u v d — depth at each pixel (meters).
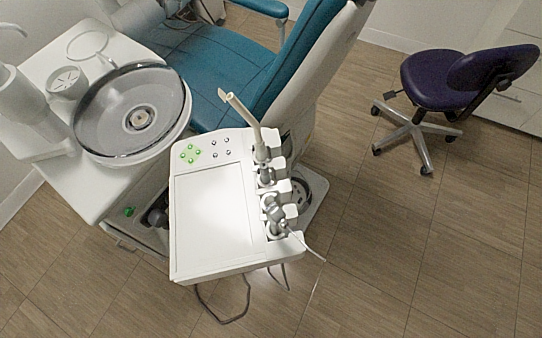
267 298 1.314
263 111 0.678
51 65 0.822
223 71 1.127
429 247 1.365
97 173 0.704
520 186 1.474
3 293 1.410
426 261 1.336
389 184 1.536
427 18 1.758
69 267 1.449
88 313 1.338
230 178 0.531
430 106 1.208
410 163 1.586
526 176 1.498
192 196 0.519
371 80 1.899
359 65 1.972
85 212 0.655
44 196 1.661
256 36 2.199
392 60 1.973
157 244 0.944
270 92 0.626
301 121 0.997
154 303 1.339
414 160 1.593
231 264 0.453
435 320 1.220
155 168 0.758
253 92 1.105
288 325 1.255
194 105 1.054
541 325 1.176
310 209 1.466
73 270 1.441
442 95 1.193
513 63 0.904
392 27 1.914
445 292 1.268
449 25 1.725
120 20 0.881
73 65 0.717
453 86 1.019
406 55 1.987
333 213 1.483
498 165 1.540
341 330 1.230
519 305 1.220
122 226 0.754
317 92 0.717
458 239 1.372
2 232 1.570
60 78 0.722
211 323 1.281
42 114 0.613
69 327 1.315
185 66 1.126
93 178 0.698
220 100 1.078
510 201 1.441
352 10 0.491
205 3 2.053
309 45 0.527
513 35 1.235
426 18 1.761
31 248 1.513
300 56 0.546
